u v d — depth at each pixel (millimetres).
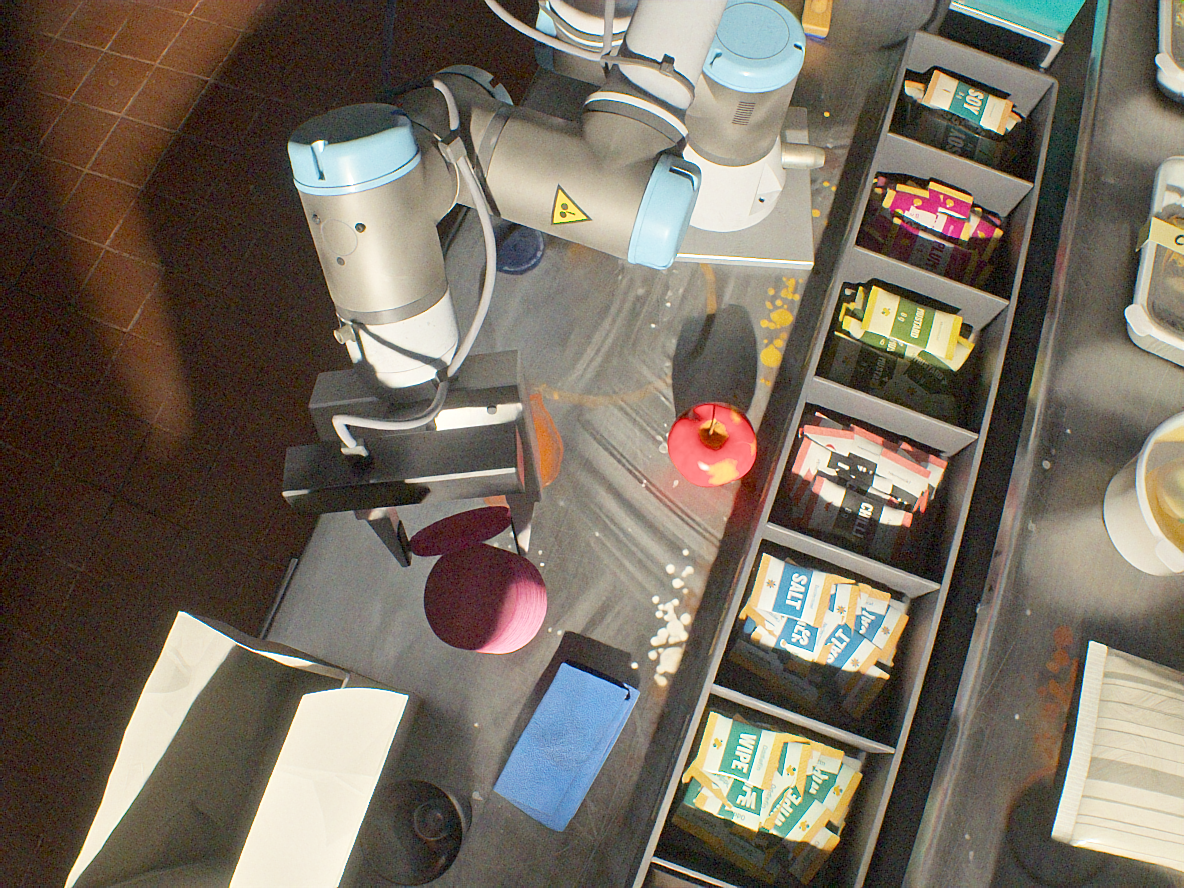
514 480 477
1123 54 807
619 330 874
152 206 1946
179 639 532
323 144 426
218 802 680
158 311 1866
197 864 658
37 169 1980
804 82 970
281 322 1860
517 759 730
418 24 2107
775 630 752
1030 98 926
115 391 1809
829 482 787
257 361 1831
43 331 1850
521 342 869
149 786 545
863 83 971
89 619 1662
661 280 891
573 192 492
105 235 1923
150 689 512
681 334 873
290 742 378
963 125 913
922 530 799
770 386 857
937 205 881
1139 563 640
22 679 1624
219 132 2009
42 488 1744
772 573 762
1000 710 619
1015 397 857
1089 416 689
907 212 880
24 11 2136
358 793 388
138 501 1737
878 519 773
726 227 885
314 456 483
